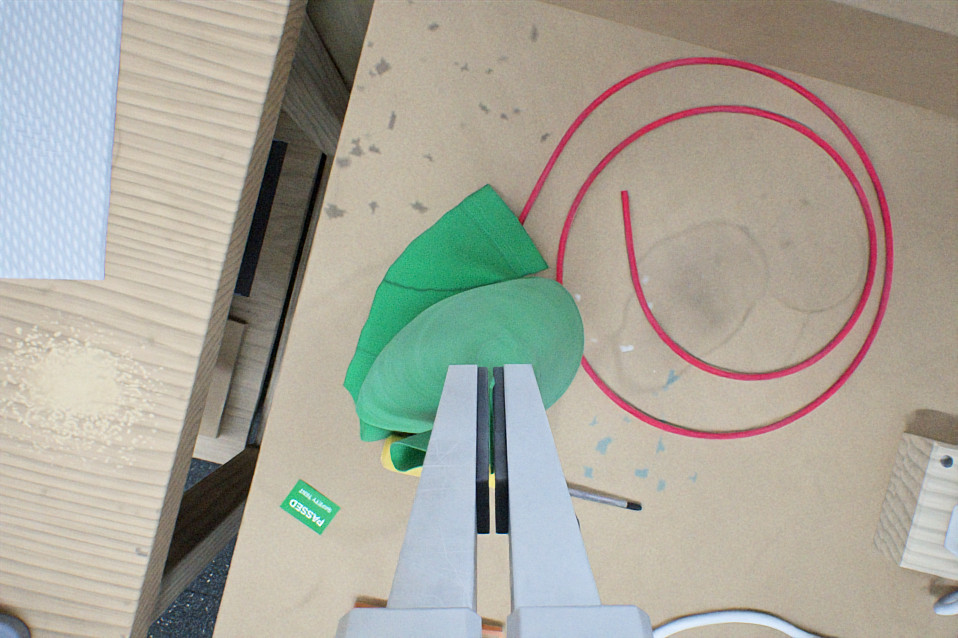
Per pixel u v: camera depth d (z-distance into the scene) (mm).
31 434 464
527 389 131
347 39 709
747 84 477
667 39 474
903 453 483
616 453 481
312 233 1149
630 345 479
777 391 485
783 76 474
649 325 480
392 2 466
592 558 483
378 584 477
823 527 489
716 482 485
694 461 484
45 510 466
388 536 476
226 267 475
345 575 476
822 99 480
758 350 483
